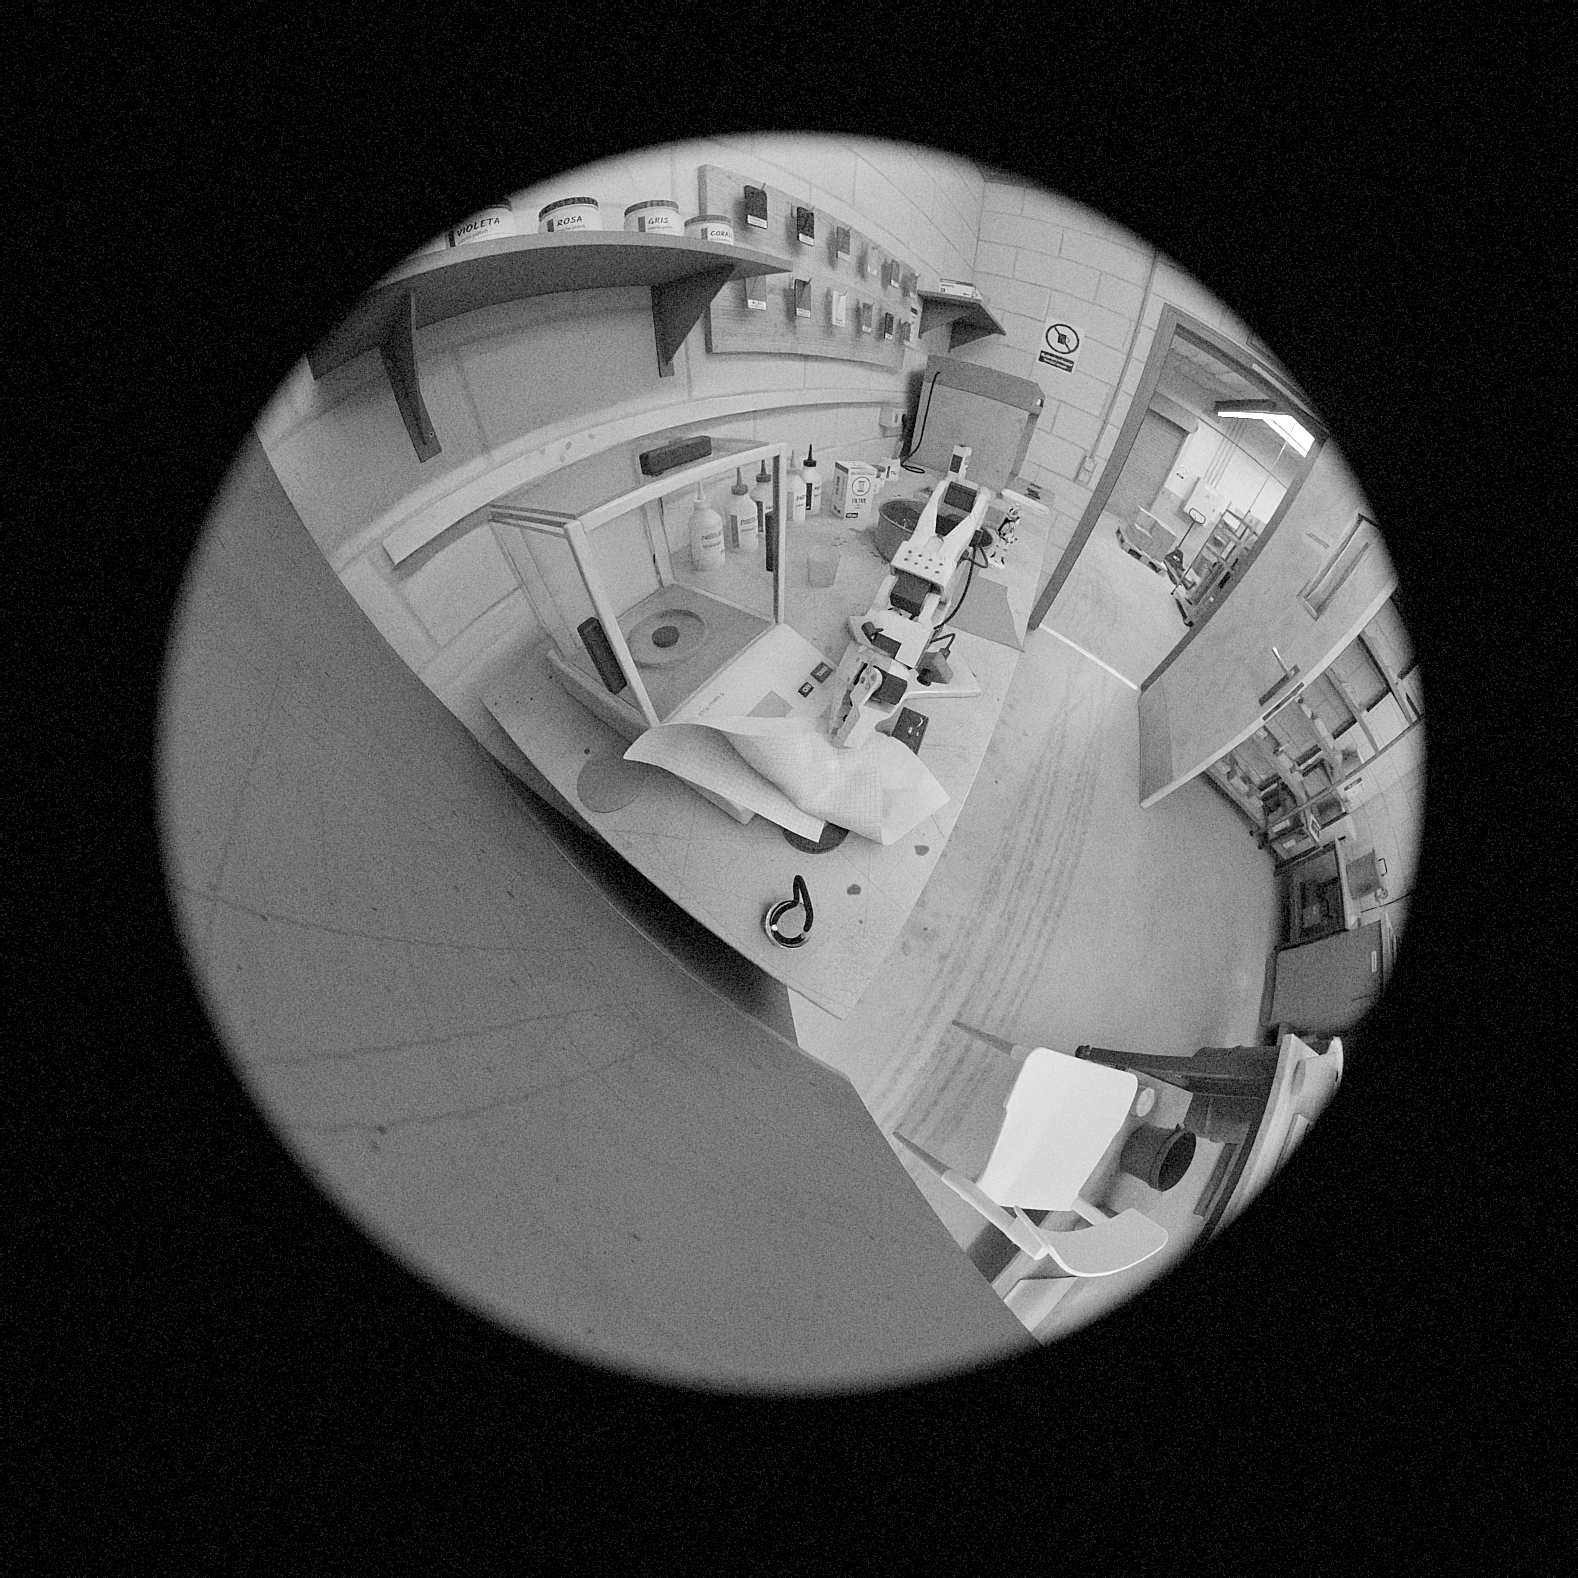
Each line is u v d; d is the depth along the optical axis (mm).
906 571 283
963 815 1354
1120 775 1466
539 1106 51
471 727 499
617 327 264
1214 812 1345
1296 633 472
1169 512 3758
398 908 66
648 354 337
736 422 579
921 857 364
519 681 483
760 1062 194
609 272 149
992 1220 284
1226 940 951
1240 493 2262
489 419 245
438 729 279
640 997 174
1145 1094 495
